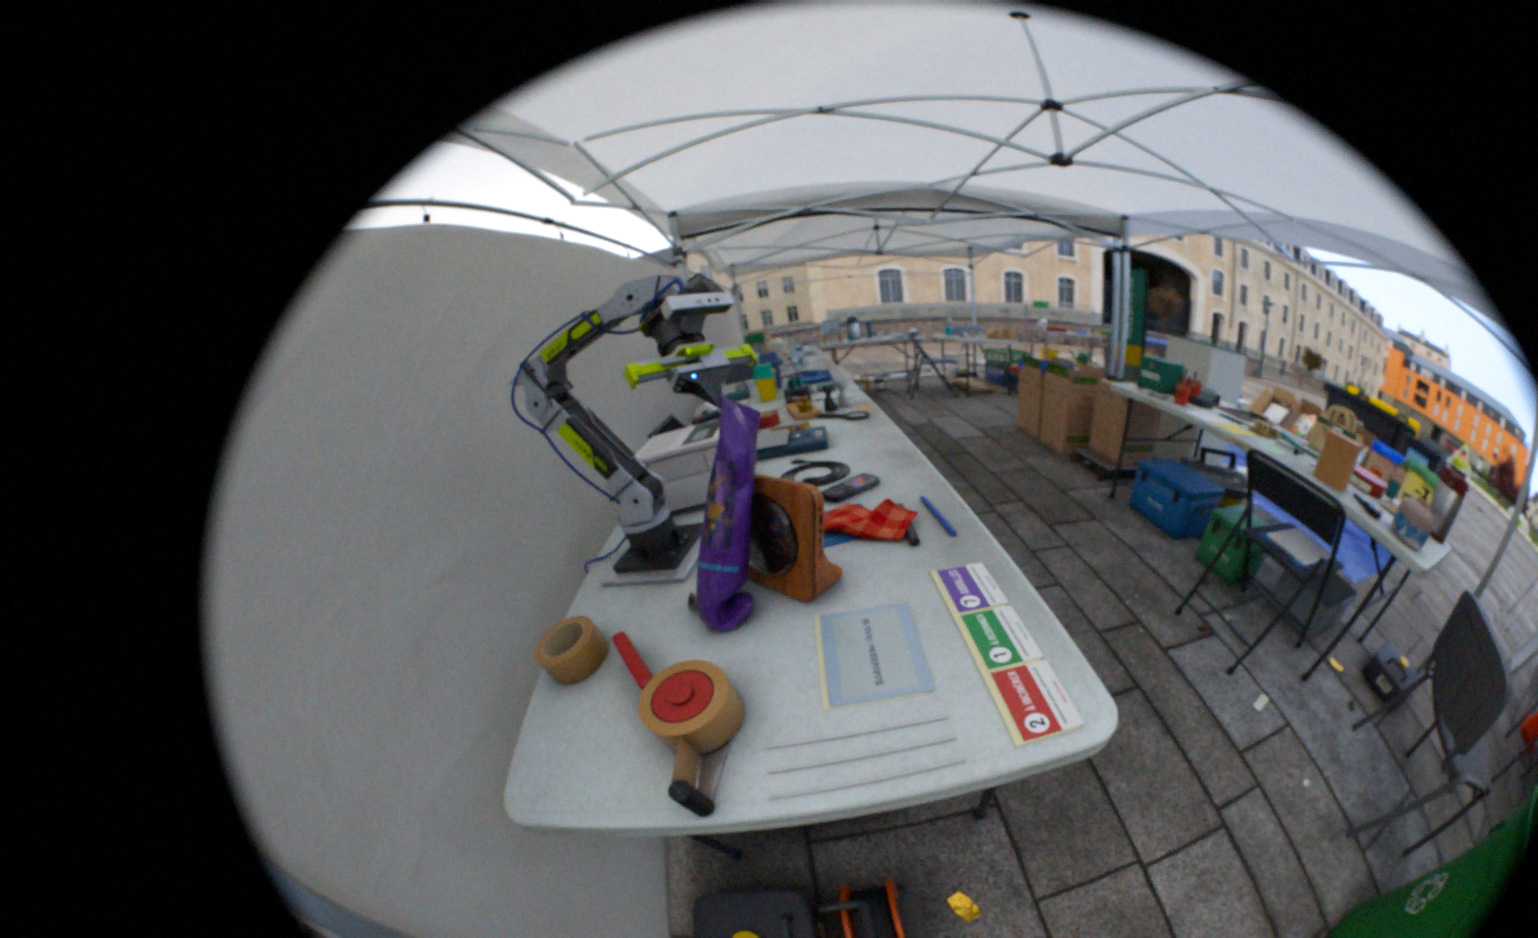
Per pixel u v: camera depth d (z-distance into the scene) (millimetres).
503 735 500
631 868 686
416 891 169
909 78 465
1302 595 1253
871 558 663
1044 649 493
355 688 214
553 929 369
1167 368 1580
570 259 637
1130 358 2673
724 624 555
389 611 304
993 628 524
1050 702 431
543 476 723
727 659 518
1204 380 1921
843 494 815
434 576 403
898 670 484
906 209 1604
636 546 666
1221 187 697
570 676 484
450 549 440
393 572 315
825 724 437
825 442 1060
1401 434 1942
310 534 146
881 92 577
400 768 252
